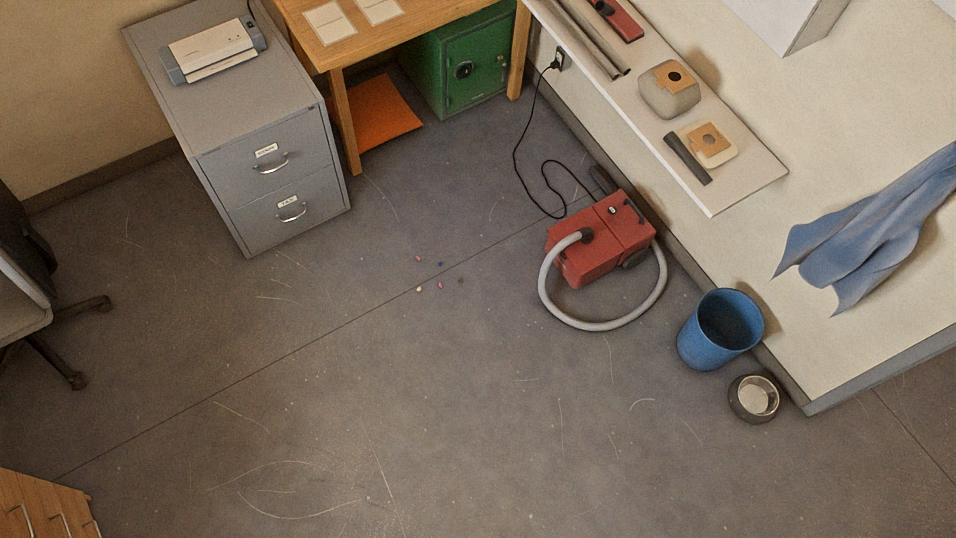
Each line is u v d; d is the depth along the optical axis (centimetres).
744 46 197.9
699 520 239.9
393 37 234.2
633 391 259.4
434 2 240.3
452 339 266.3
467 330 268.1
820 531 239.5
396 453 246.8
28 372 255.6
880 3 156.1
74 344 260.9
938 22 146.8
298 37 231.8
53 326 263.7
